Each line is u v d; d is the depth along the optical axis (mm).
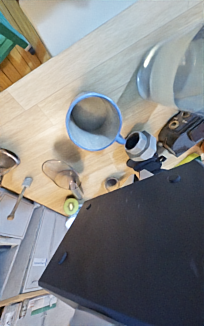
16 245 1016
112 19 143
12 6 484
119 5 281
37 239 1160
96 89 189
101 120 220
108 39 153
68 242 72
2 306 922
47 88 174
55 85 173
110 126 189
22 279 910
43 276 61
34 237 1159
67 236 79
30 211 1253
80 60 161
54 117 203
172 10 149
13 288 890
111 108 162
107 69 175
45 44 298
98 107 203
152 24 153
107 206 78
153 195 58
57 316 1201
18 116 190
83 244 62
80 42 149
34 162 257
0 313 895
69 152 260
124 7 285
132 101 215
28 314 1134
